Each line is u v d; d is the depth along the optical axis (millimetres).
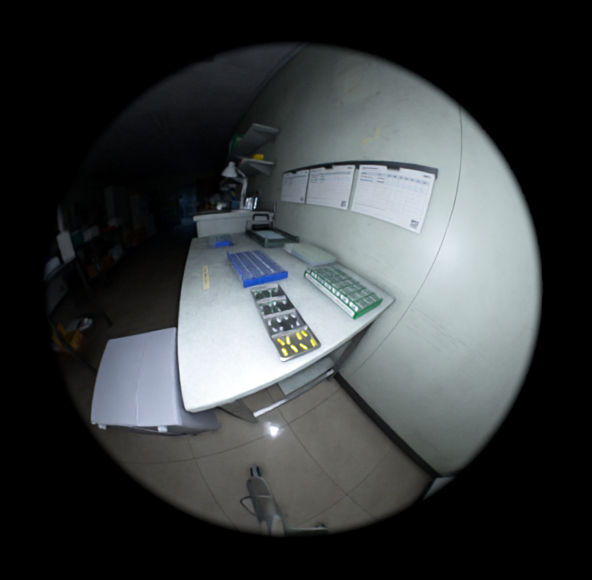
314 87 298
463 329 234
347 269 601
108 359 211
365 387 638
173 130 1111
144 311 1043
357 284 452
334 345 268
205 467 272
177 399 252
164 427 164
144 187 3560
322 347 260
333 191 556
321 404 711
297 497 207
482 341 168
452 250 245
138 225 2521
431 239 296
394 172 309
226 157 2551
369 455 393
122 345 287
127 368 232
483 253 157
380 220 431
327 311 352
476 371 167
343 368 779
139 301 1132
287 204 897
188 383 158
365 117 265
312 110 418
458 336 249
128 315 924
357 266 578
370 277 534
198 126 1316
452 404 216
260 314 297
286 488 256
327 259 670
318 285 433
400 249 399
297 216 841
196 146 2226
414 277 377
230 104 910
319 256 691
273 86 490
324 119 405
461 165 117
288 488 256
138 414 147
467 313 223
